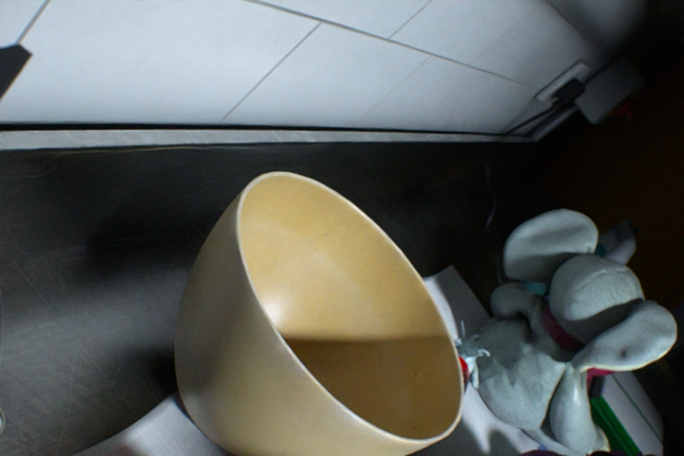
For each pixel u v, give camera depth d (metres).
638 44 1.183
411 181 0.907
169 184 0.454
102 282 0.450
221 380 0.367
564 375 0.695
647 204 1.539
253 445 0.383
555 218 0.745
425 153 0.814
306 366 0.508
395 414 0.463
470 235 1.023
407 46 0.566
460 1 0.545
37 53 0.302
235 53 0.414
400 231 0.847
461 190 1.120
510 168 1.366
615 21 0.921
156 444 0.402
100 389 0.398
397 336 0.498
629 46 1.148
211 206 0.540
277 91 0.497
